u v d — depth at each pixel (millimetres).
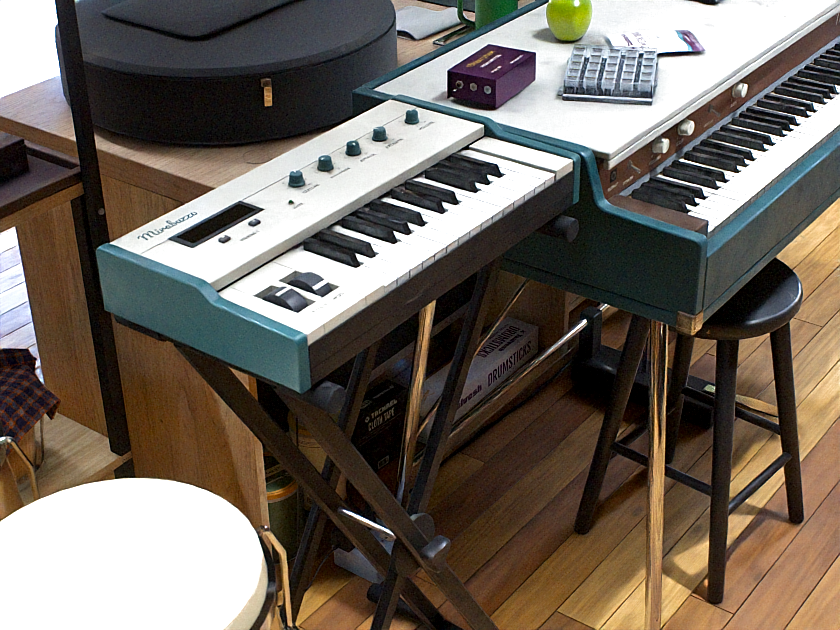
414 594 2233
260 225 1617
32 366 2288
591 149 1945
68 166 2068
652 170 2088
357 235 1635
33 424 2149
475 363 2953
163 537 1415
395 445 2761
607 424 2445
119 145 2191
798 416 2880
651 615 2268
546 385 2995
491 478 2718
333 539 2455
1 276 3456
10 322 3263
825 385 2976
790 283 2306
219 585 1352
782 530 2568
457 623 2374
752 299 2265
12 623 1311
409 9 2723
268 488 2446
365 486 1723
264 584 1383
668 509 2627
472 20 2673
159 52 2180
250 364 1488
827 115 2296
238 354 1494
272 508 2444
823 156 2176
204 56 2161
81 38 2243
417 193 1703
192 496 1472
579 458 2769
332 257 1586
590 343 2970
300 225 1616
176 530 1424
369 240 1624
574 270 2022
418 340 2367
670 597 2420
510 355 3005
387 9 2344
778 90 2377
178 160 2138
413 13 2701
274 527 2466
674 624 2362
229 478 2352
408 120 1864
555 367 3056
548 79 2168
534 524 2596
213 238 1591
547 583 2456
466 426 2870
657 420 2127
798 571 2471
